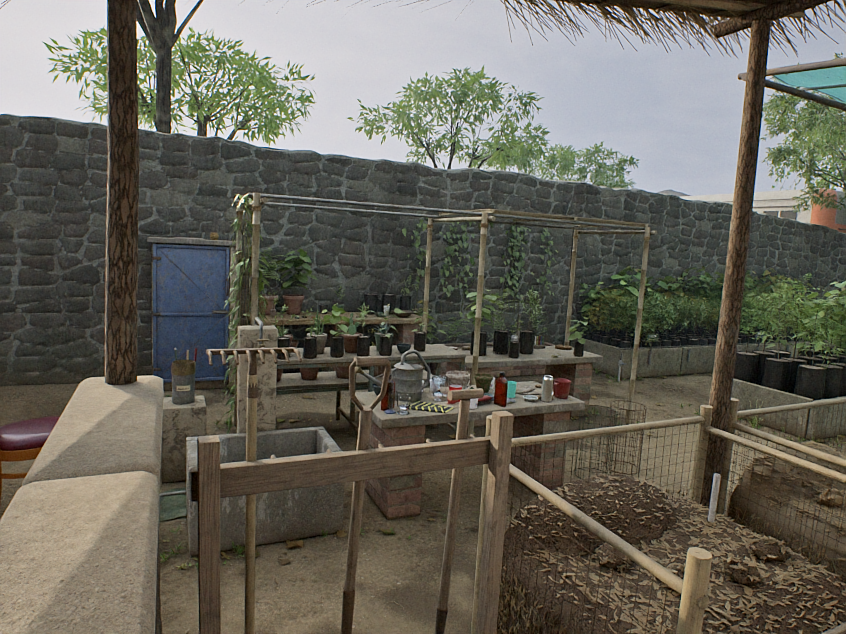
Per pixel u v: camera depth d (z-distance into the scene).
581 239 8.215
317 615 2.403
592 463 4.345
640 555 1.390
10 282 5.342
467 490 3.755
